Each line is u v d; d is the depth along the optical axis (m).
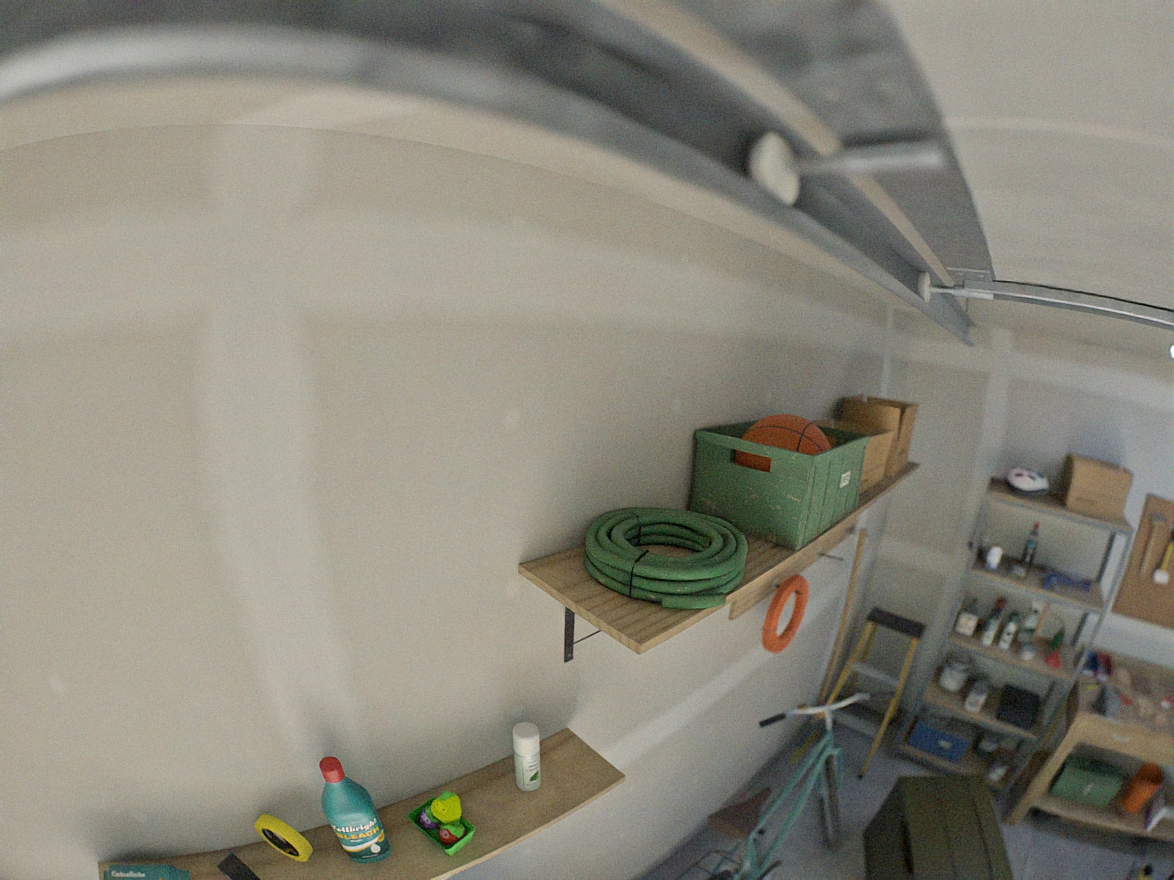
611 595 0.738
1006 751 1.826
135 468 0.408
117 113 0.261
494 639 0.825
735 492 1.007
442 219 0.623
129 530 0.407
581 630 0.972
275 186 0.462
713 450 1.040
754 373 1.222
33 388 0.292
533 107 0.145
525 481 0.809
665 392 1.000
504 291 0.714
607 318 0.859
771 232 1.021
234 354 0.479
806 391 1.458
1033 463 1.885
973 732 1.875
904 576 2.531
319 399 0.565
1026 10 0.065
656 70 0.194
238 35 0.073
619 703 1.123
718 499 1.042
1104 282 0.304
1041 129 0.131
